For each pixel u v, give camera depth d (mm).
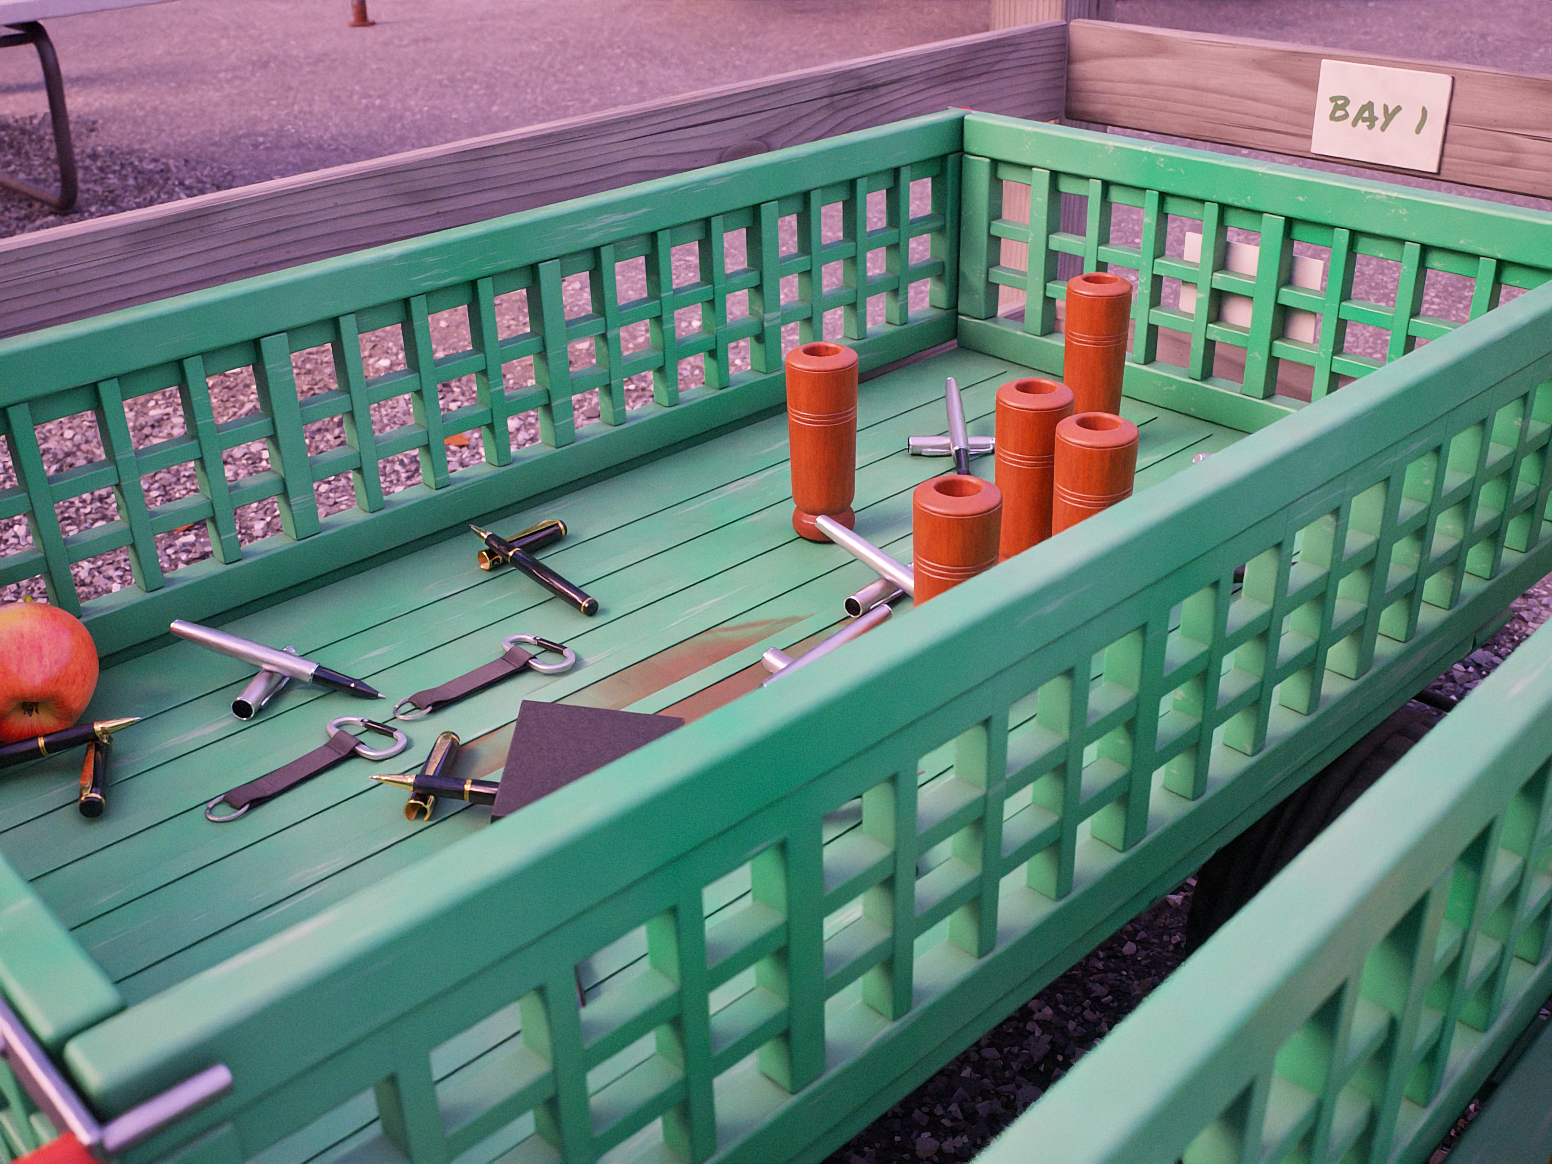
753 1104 578
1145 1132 355
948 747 838
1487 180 1222
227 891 748
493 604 994
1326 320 1124
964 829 621
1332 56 1276
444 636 957
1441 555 853
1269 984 390
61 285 887
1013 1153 344
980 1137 1054
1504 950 579
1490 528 892
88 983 399
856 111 1290
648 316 1147
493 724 869
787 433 1227
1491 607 928
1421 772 465
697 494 1128
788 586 1002
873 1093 616
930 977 635
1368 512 784
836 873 563
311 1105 419
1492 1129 600
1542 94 1170
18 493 875
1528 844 557
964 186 1323
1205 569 667
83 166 3668
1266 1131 453
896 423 1240
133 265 912
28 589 1789
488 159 1059
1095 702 658
